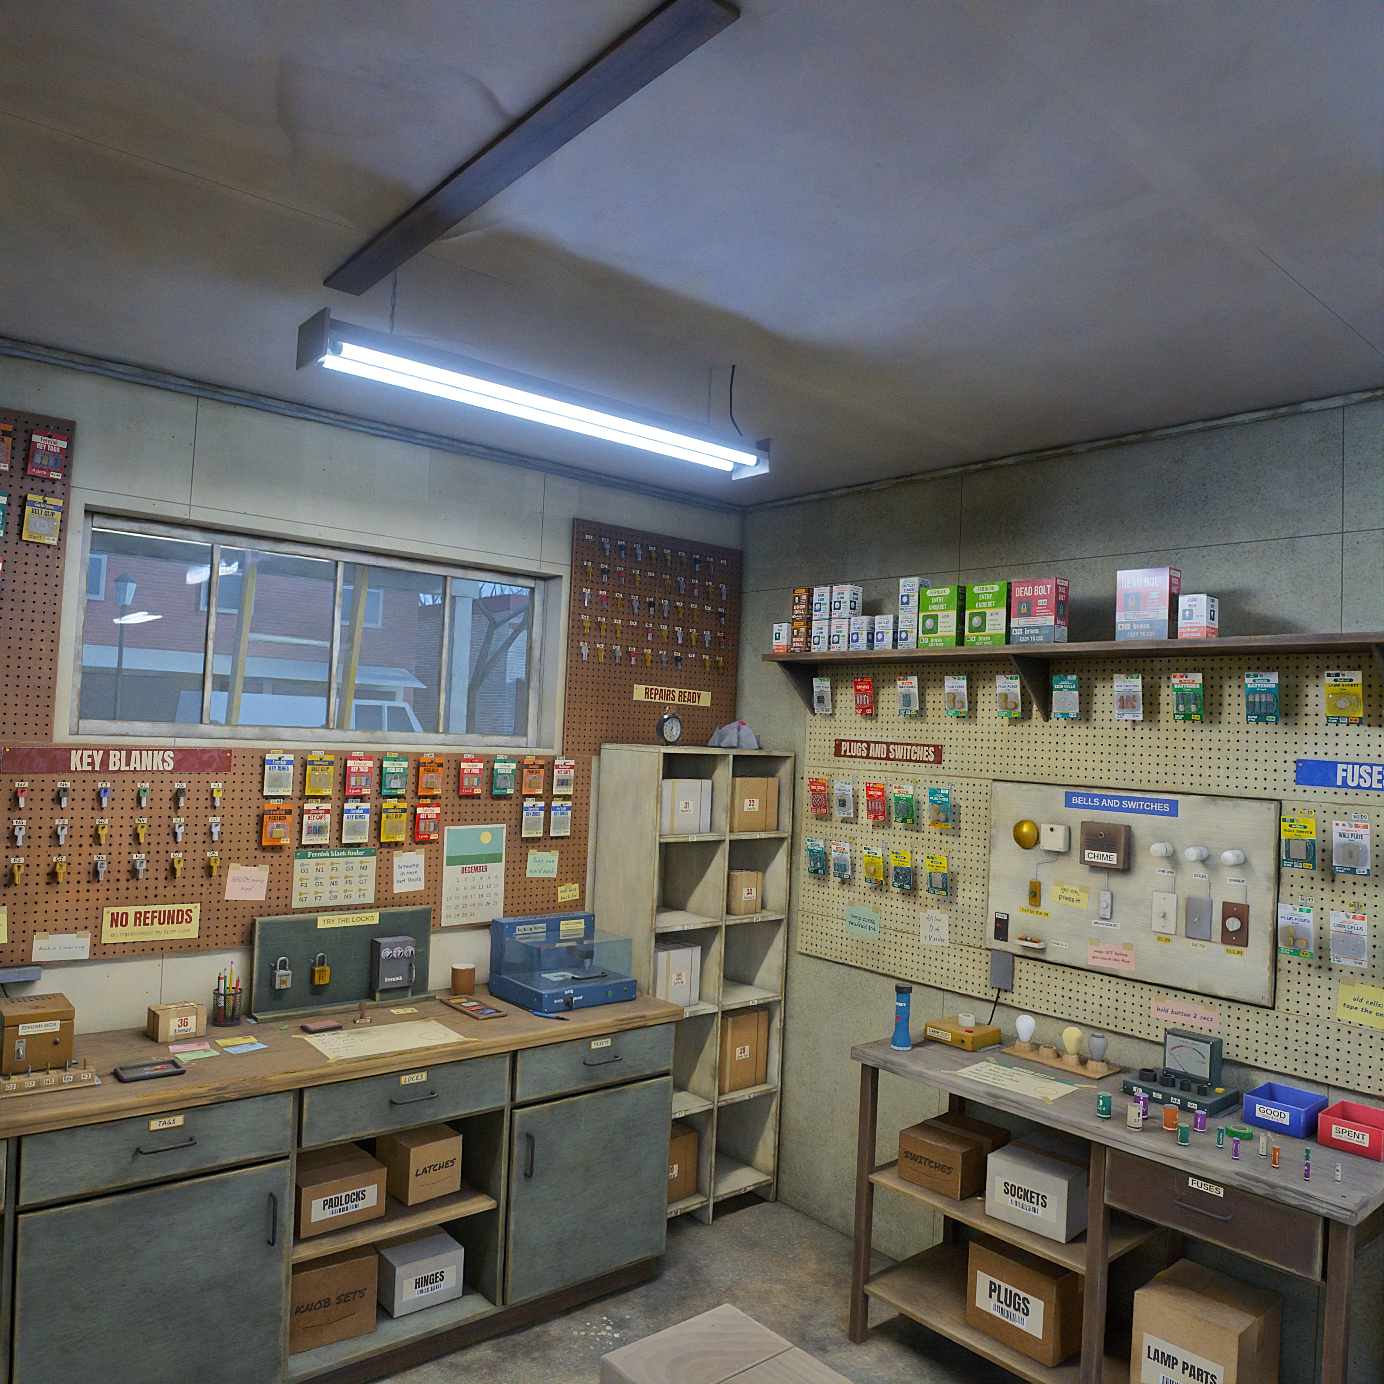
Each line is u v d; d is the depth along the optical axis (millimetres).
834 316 2435
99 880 2923
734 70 1533
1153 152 1688
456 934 3666
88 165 1867
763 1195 4172
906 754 3791
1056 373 2734
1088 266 2111
